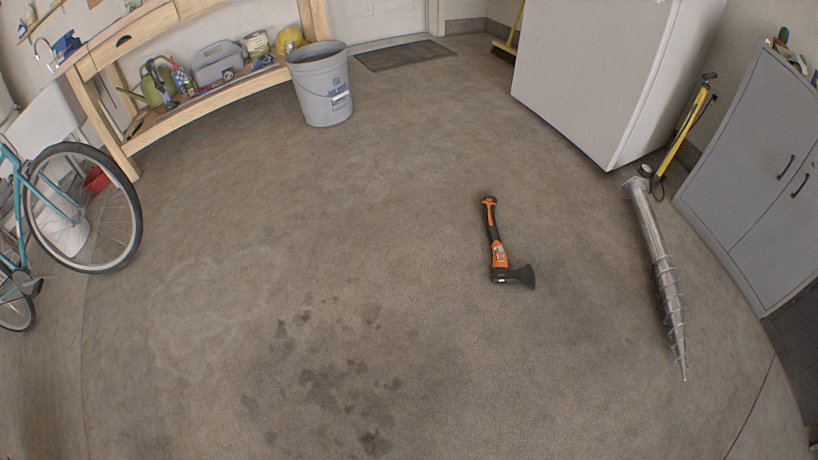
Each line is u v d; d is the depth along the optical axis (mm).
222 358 799
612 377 737
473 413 719
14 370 557
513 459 638
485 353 812
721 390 631
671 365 726
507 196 1145
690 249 977
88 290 916
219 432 666
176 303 902
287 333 854
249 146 1403
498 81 1716
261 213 1131
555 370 769
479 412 719
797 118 381
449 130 1396
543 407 712
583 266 959
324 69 1196
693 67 853
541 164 1254
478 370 786
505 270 929
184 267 991
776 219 599
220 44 1373
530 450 648
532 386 749
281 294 929
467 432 690
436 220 1084
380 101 1574
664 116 1057
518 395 738
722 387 636
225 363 791
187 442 631
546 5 1004
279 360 805
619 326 826
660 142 1264
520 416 704
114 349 774
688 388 669
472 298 911
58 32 634
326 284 949
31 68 603
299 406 731
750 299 787
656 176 1162
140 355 776
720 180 827
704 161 886
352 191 1178
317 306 906
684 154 1262
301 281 956
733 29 630
